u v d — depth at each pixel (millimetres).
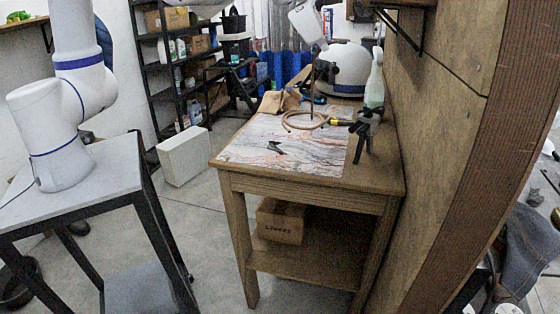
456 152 335
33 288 570
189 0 361
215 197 2046
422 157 527
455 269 418
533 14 200
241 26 2818
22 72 1322
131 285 1014
